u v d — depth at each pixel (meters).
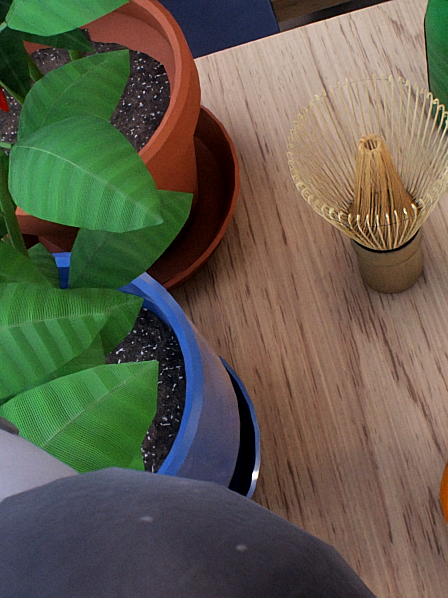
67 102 0.270
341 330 0.468
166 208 0.329
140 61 0.437
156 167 0.401
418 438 0.442
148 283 0.372
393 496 0.435
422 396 0.448
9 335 0.223
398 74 0.511
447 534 0.424
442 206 0.480
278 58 0.531
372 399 0.453
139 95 0.430
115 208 0.227
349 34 0.527
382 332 0.463
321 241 0.487
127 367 0.175
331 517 0.438
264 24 1.033
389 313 0.466
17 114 0.440
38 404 0.169
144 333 0.389
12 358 0.221
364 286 0.474
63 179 0.228
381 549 0.428
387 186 0.430
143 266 0.320
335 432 0.451
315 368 0.464
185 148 0.413
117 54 0.280
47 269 0.334
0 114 0.445
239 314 0.482
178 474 0.348
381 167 0.380
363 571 0.426
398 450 0.442
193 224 0.500
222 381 0.388
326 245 0.485
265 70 0.530
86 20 0.217
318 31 0.532
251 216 0.500
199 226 0.498
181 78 0.402
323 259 0.483
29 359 0.222
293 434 0.455
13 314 0.225
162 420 0.375
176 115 0.398
